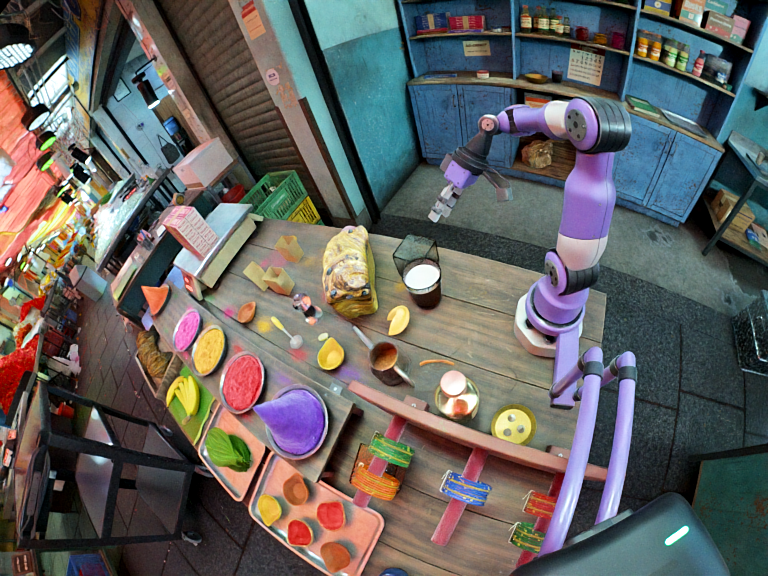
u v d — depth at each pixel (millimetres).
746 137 806
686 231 1518
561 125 249
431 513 431
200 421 576
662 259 1435
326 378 599
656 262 1432
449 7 1118
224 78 1025
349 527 425
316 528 426
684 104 969
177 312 693
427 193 2011
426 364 583
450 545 393
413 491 458
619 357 266
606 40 874
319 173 1434
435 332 617
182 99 1037
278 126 1356
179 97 1019
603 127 193
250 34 635
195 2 498
